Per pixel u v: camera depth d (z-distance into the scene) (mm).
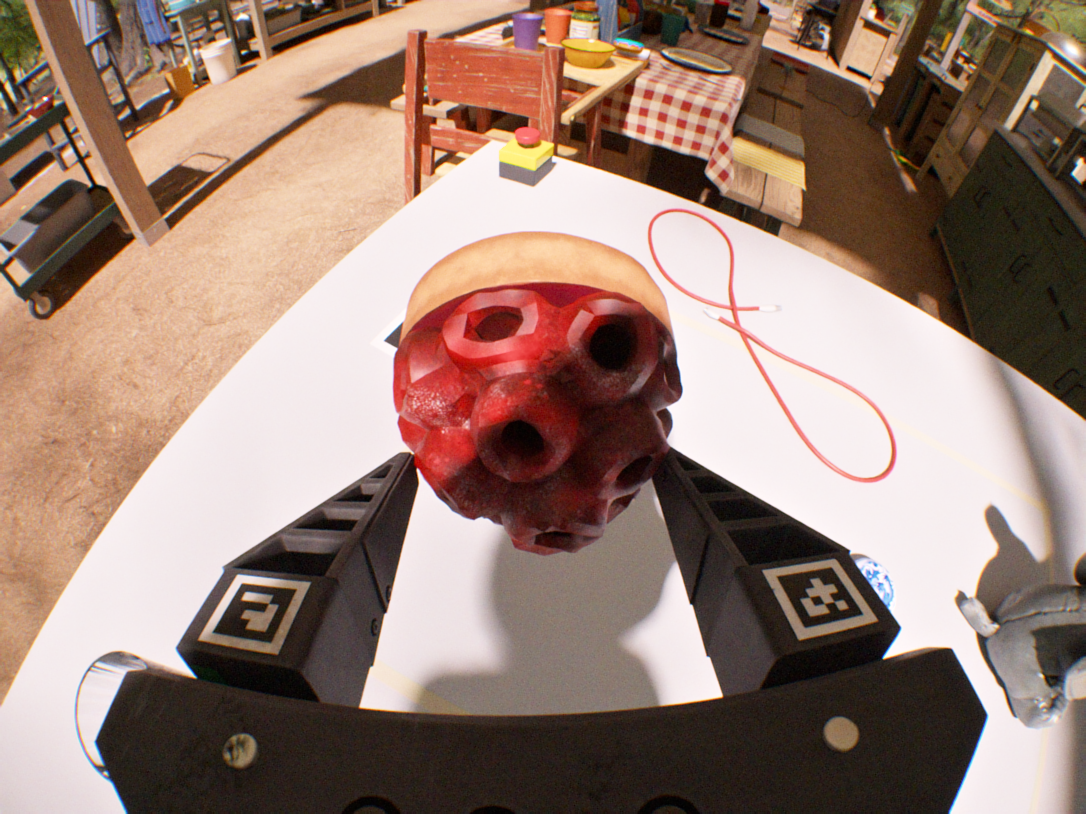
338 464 432
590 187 731
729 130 1139
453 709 323
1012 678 296
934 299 1965
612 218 685
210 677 65
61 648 277
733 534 99
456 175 726
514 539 130
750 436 487
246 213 1873
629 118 1260
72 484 1074
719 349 553
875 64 4699
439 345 121
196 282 1603
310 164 2128
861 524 436
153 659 299
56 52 847
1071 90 1279
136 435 1207
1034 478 484
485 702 328
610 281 125
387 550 112
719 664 89
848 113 3594
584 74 1068
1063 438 536
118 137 1308
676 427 486
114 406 1253
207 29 2982
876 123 3400
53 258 1349
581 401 118
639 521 426
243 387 469
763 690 59
